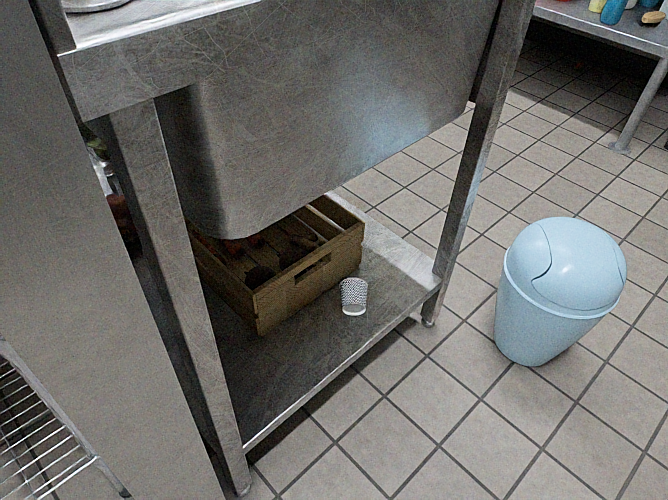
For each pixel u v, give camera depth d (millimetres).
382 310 1042
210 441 832
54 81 286
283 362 944
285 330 997
